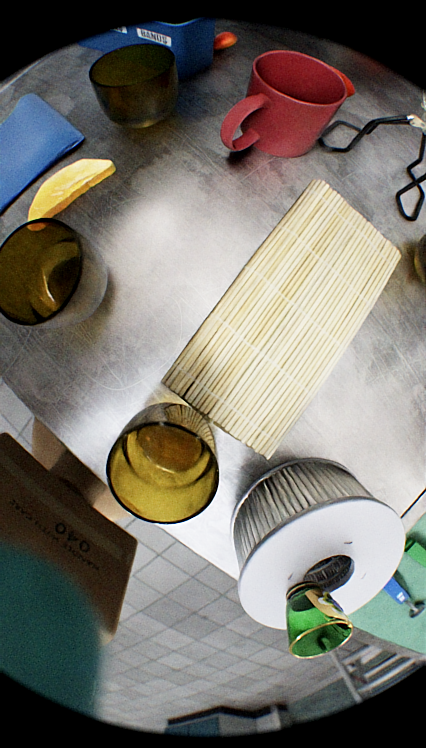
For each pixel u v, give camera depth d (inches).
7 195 9.95
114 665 56.33
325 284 10.77
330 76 6.66
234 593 52.87
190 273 10.91
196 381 10.99
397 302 11.21
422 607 13.45
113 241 10.66
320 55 8.67
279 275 10.66
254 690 59.62
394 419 11.81
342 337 10.94
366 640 13.88
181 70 8.88
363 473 12.05
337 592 8.65
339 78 6.40
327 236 10.53
